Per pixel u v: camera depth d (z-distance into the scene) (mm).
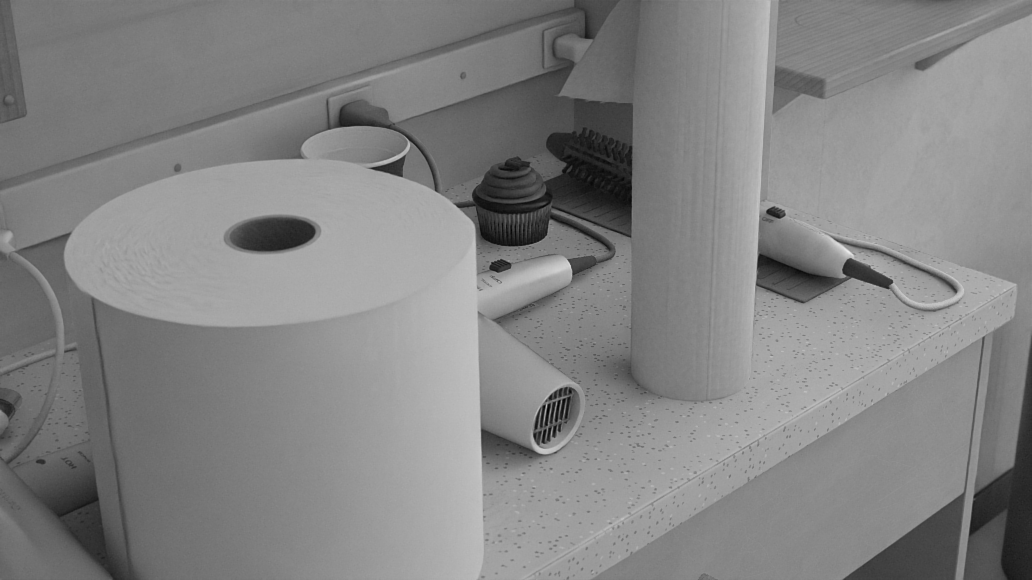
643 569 1048
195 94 1229
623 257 1316
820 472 1169
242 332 781
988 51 2071
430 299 821
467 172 1457
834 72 1493
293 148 1286
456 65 1381
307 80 1299
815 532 1191
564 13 1465
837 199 1929
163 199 917
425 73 1359
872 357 1164
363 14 1319
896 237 2051
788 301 1244
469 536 914
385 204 907
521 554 959
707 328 1090
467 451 891
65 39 1140
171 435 815
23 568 852
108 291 815
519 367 1040
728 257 1072
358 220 888
